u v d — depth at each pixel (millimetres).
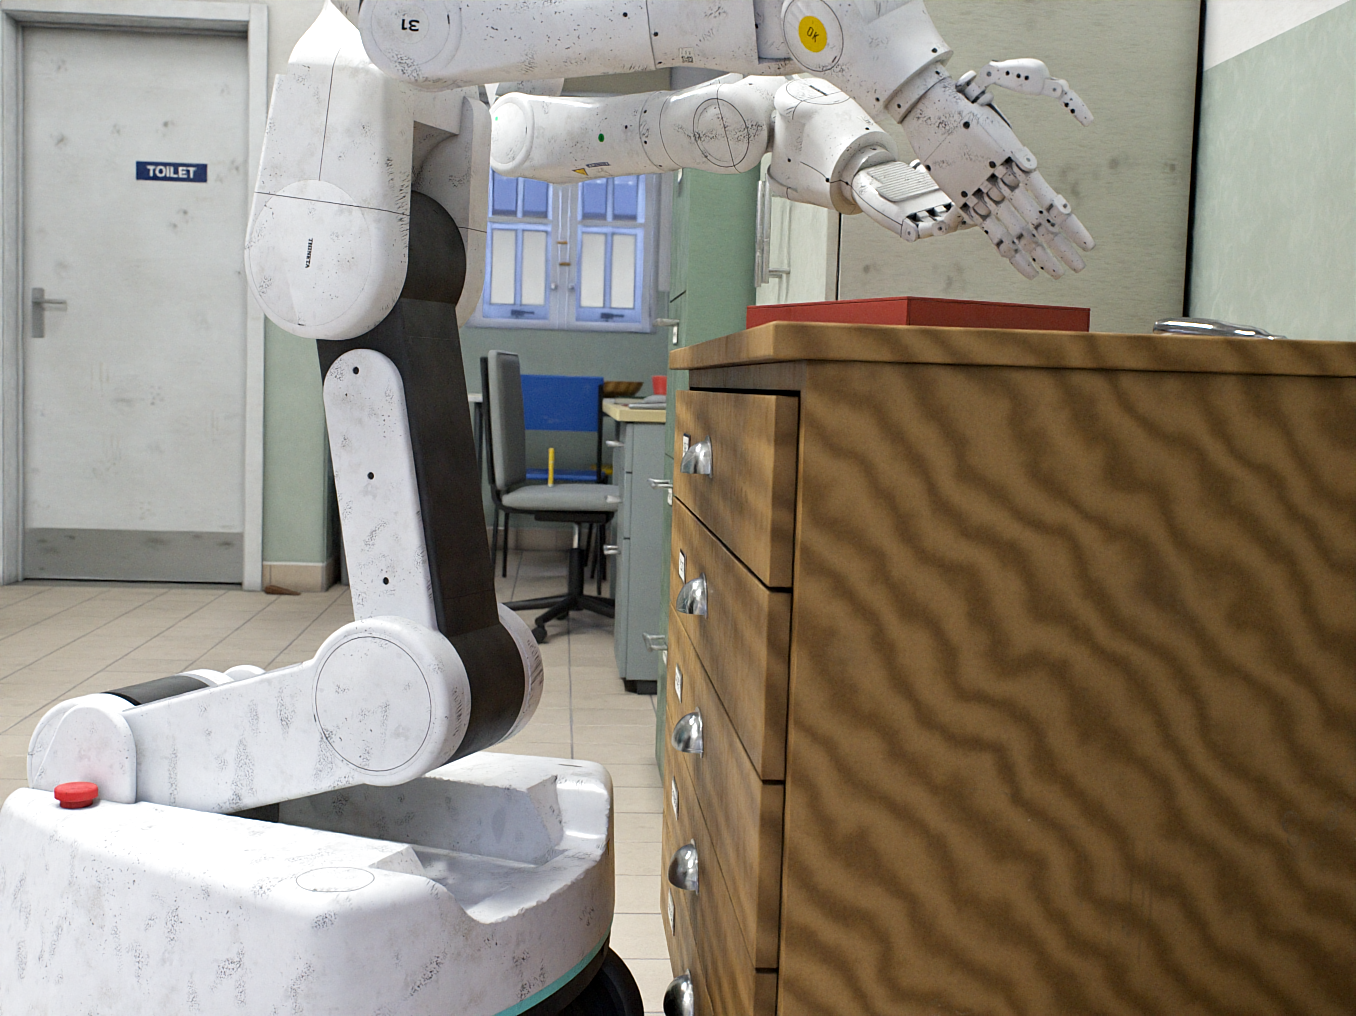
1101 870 1118
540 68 1272
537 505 4796
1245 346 1086
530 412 5908
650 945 2246
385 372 1454
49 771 1560
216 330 5836
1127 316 2123
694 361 1674
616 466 5435
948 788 1105
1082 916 1120
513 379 5026
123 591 5641
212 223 5804
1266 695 1116
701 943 1516
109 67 5733
